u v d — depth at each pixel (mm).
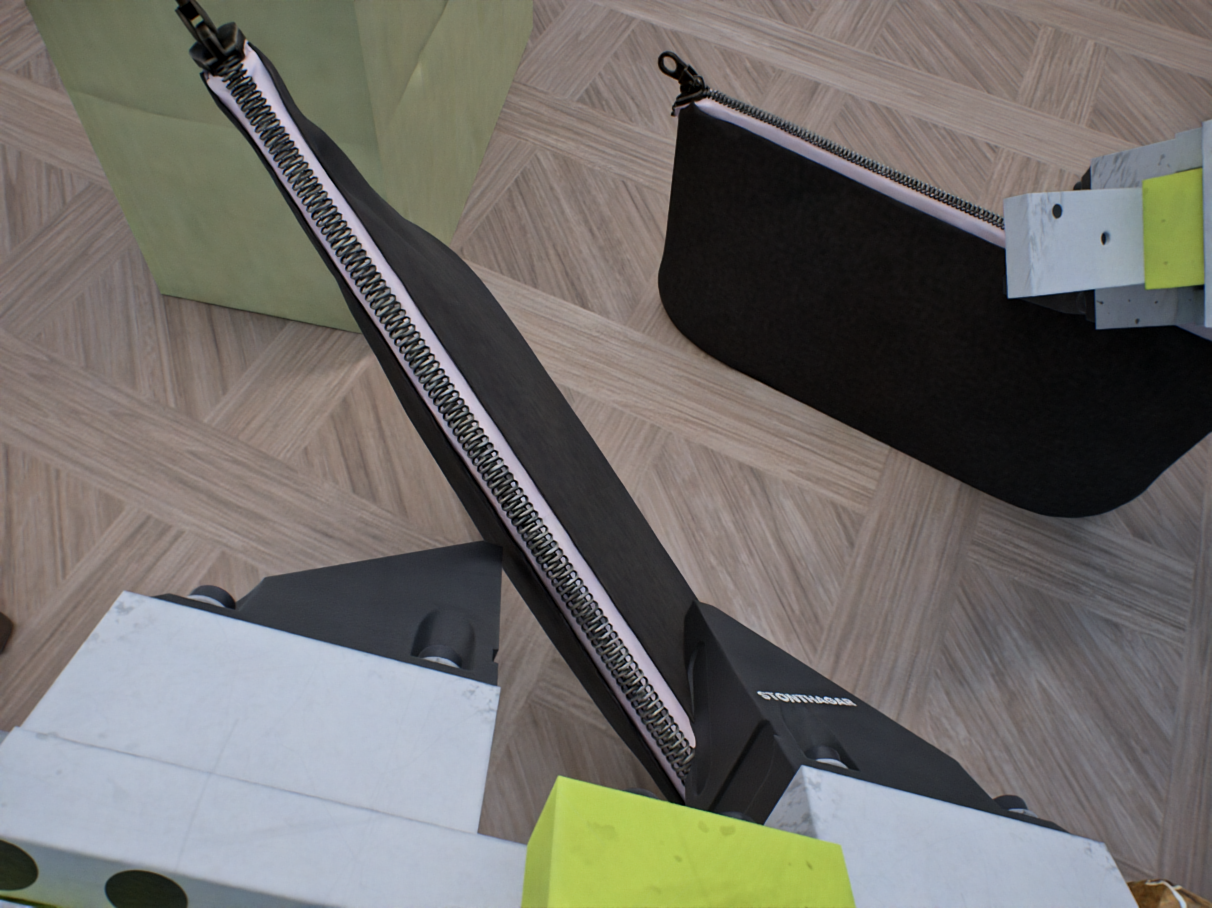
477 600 136
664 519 340
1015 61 507
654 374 375
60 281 375
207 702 91
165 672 92
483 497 158
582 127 450
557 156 438
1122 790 301
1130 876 287
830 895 82
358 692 98
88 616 304
